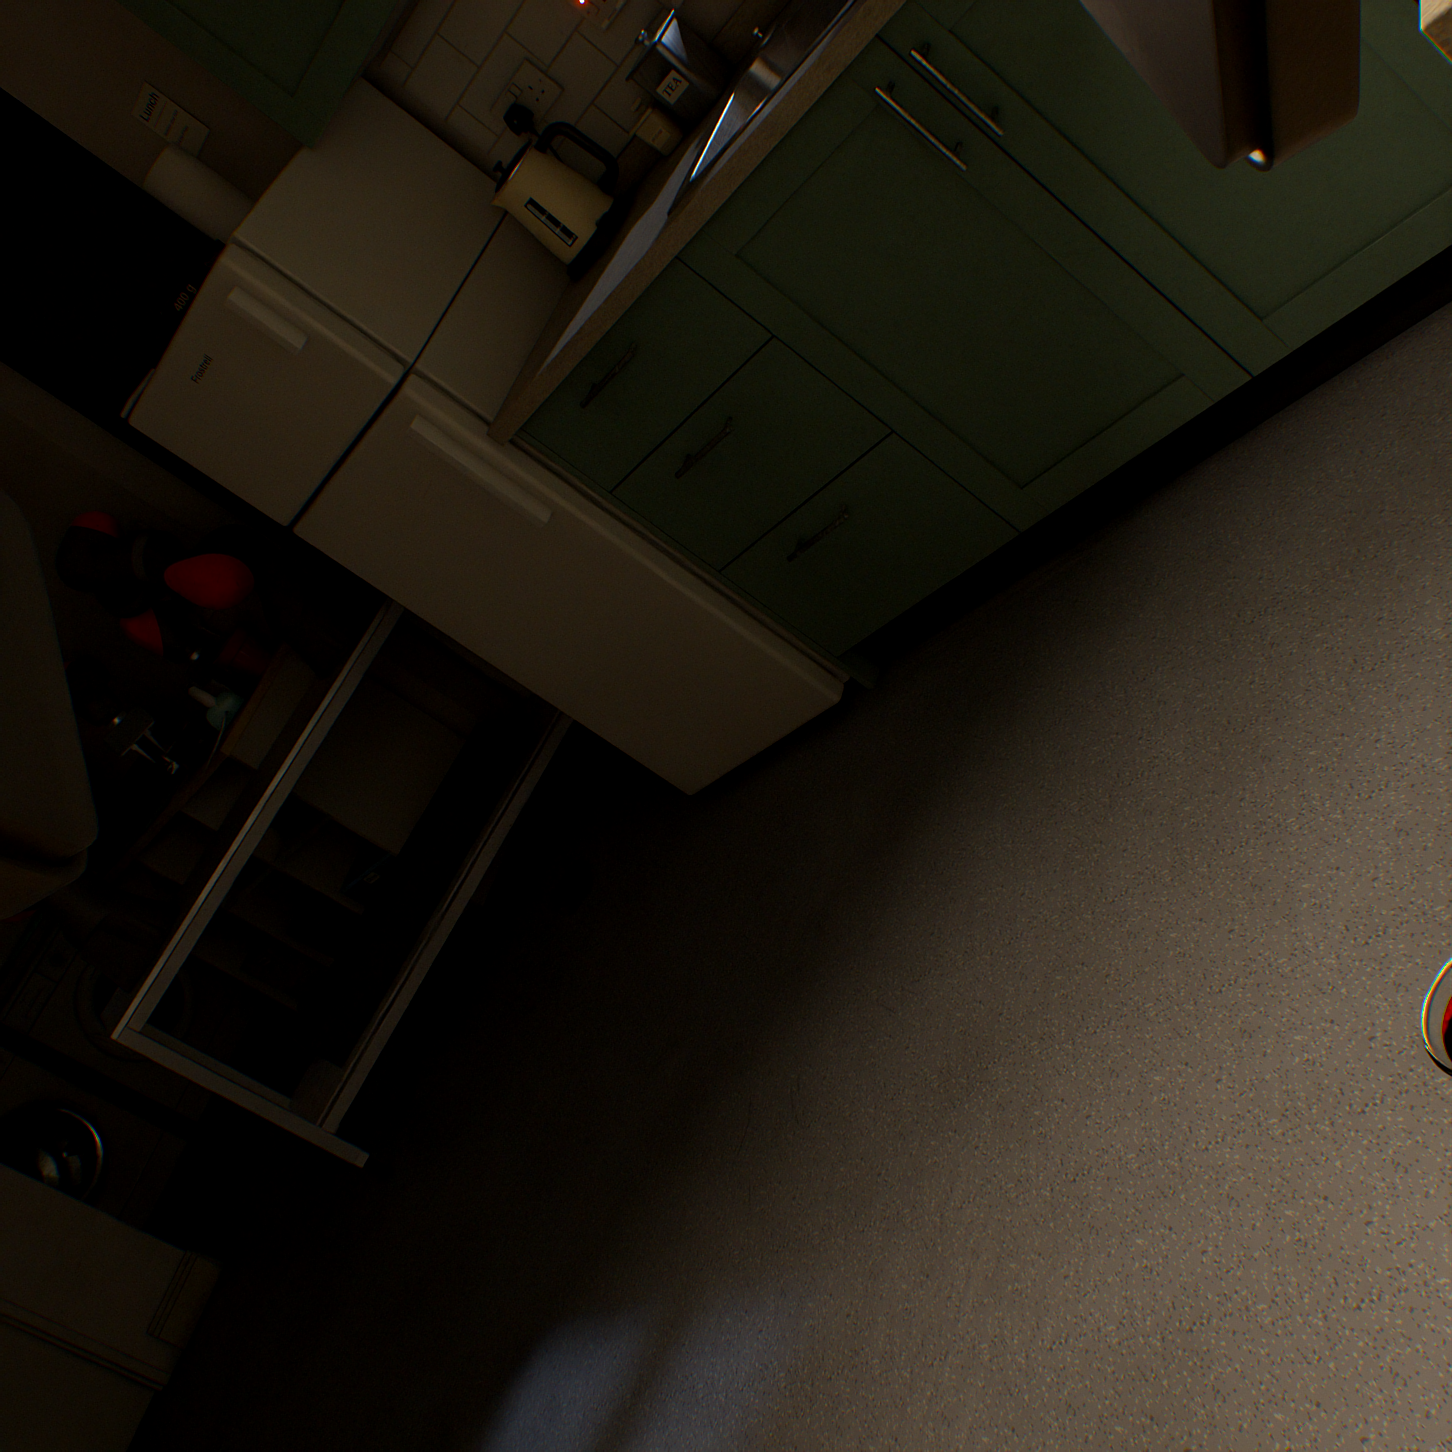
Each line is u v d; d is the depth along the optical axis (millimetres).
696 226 2389
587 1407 2508
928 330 2479
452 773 4337
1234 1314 1576
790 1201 2357
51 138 3658
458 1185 3499
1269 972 1803
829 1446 1972
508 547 3056
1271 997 1778
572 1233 2899
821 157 2290
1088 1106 1929
